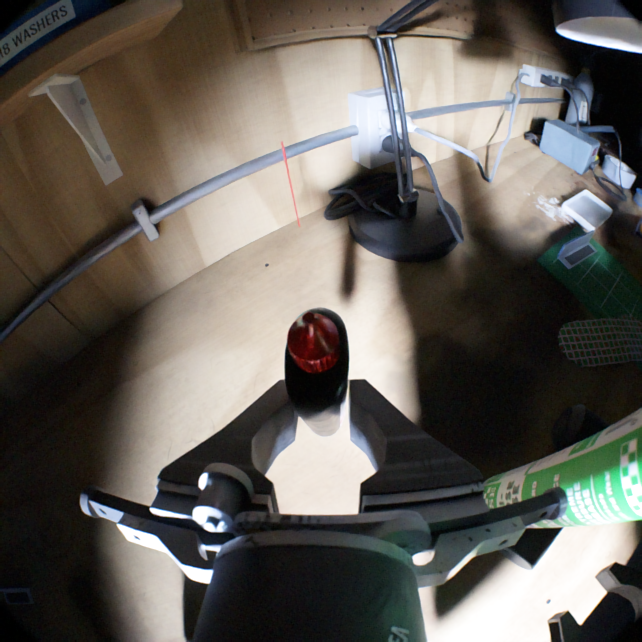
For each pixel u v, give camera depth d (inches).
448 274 14.58
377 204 15.95
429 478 3.45
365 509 3.18
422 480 3.43
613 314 11.72
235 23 7.79
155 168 11.40
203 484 3.14
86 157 8.91
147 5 3.24
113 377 13.18
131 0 2.91
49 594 5.85
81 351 14.42
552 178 19.86
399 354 12.43
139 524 2.82
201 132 11.52
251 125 12.64
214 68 9.55
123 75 7.50
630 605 13.88
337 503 9.35
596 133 29.56
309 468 10.19
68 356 14.21
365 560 1.99
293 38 9.42
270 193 16.14
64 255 10.89
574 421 7.89
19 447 10.80
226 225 15.93
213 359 13.24
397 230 15.64
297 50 10.70
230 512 2.71
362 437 5.37
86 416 11.96
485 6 10.90
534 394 10.50
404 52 13.14
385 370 12.09
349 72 12.88
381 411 5.05
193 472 3.58
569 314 12.31
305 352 4.20
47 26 2.18
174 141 11.06
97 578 7.16
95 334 14.77
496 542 2.64
